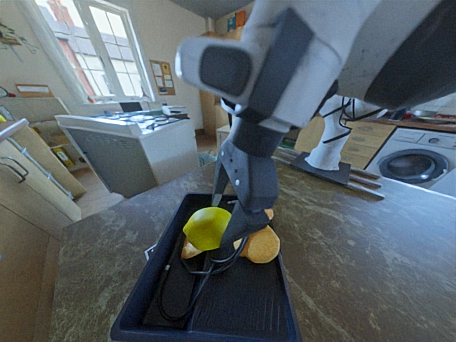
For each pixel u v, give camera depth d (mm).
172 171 1086
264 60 71
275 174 125
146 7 2045
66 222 865
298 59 72
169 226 346
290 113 90
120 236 388
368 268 329
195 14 2569
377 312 262
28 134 1120
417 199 554
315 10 65
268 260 269
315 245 376
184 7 2374
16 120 1001
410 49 91
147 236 390
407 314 261
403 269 328
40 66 1584
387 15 93
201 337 196
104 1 1742
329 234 407
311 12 65
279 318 220
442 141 1197
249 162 115
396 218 465
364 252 362
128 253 348
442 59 85
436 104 1417
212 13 2536
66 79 1748
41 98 1521
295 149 2167
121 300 270
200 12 2513
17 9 1367
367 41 103
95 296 275
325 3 64
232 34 2355
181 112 2725
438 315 260
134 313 228
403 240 395
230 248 327
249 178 112
